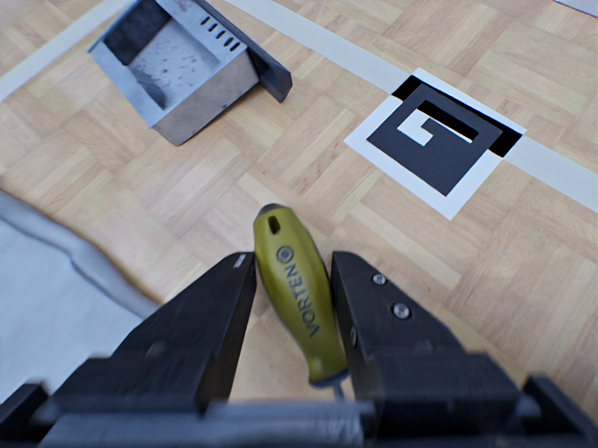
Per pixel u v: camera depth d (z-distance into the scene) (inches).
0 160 7.67
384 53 7.70
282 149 7.00
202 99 6.50
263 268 4.89
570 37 7.33
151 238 6.53
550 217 5.89
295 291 4.50
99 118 7.85
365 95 7.31
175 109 6.26
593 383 4.90
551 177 6.15
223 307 3.53
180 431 2.09
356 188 6.48
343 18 8.27
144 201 6.86
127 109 7.86
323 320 4.51
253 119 7.37
